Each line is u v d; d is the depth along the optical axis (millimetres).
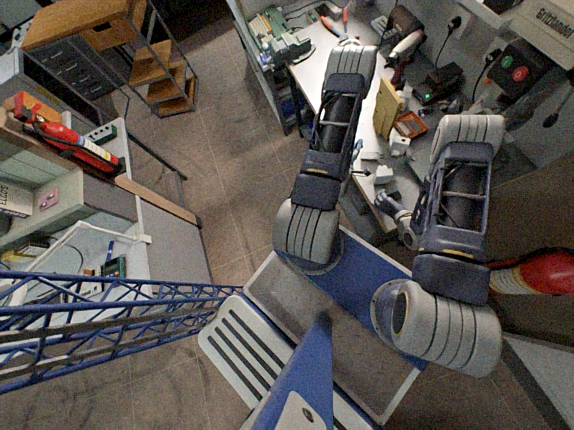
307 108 2019
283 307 604
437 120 955
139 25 1847
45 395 1897
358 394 509
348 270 559
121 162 1169
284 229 416
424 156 889
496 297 1337
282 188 1994
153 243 1335
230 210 2046
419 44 850
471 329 306
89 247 1306
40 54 2484
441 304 329
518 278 917
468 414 1272
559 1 384
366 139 1004
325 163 421
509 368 1271
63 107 2362
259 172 2102
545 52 424
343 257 571
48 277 258
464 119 416
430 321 319
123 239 1268
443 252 350
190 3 3200
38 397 1905
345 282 552
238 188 2100
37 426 1828
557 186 798
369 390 506
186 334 542
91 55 2641
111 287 318
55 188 1021
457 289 331
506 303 1279
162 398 1675
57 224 1353
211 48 2852
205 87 2647
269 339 532
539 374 1086
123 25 1737
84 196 1015
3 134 826
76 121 2521
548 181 818
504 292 1055
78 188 999
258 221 1947
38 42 1821
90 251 1295
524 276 888
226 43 2814
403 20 943
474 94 877
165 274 1321
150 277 1198
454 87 937
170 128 2565
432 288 341
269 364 516
